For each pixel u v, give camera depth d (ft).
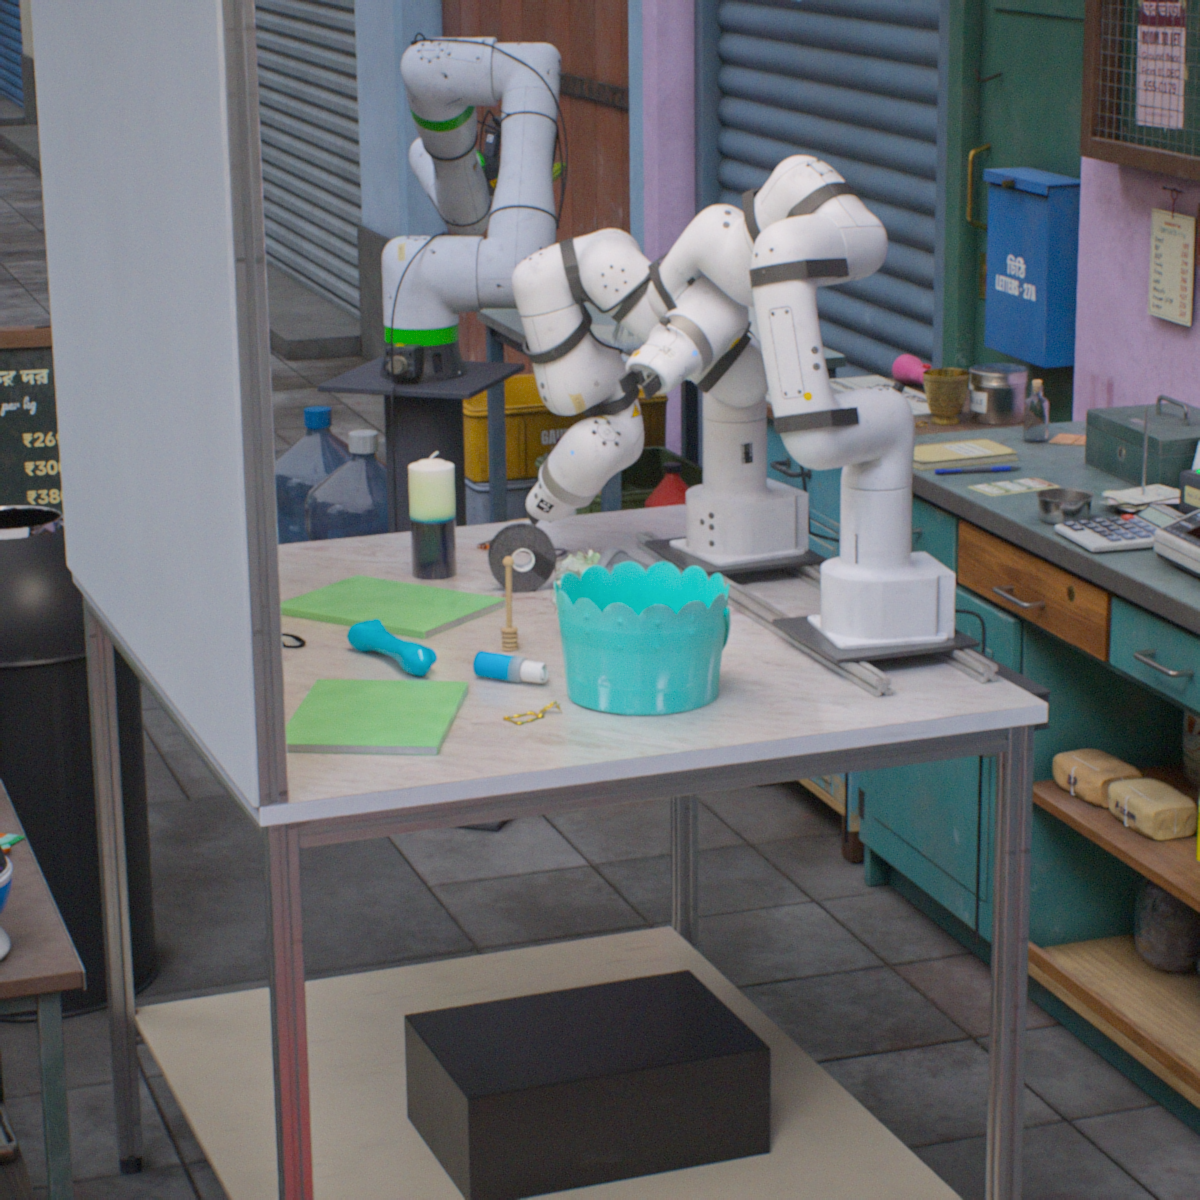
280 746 9.099
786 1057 12.102
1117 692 14.188
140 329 10.066
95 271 10.777
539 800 9.531
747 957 15.107
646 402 21.245
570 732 9.833
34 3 11.426
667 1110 11.017
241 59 8.543
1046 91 17.315
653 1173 11.065
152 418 10.030
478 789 9.381
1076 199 16.889
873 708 10.056
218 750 9.550
